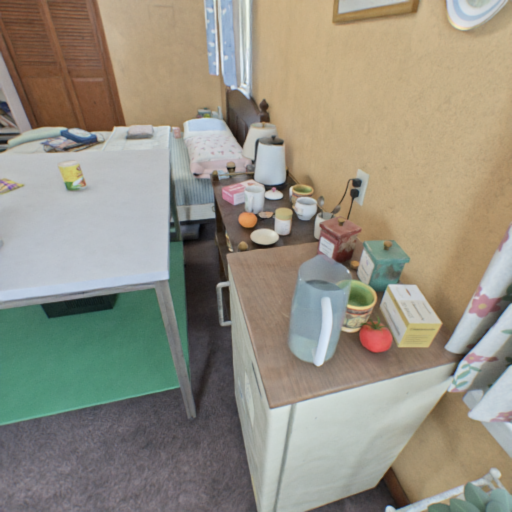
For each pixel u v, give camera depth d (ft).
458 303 2.320
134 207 3.535
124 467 3.706
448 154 2.234
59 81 11.029
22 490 3.488
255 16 6.465
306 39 4.254
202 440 3.984
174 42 11.162
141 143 8.305
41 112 11.426
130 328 4.580
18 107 10.772
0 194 3.731
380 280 2.384
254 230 3.625
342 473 2.832
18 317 4.701
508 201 1.860
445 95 2.194
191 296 6.267
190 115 12.735
